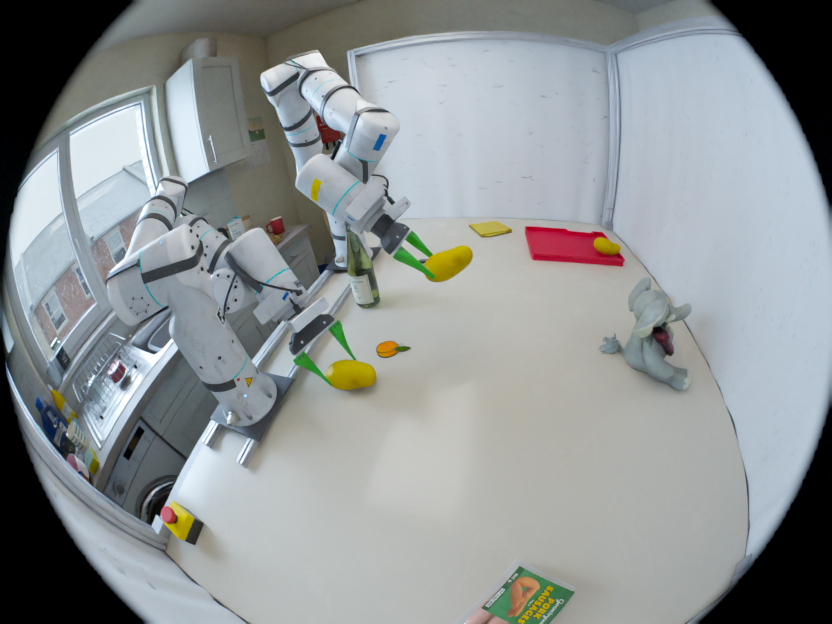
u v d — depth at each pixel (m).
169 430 0.667
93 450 0.320
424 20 1.243
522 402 0.539
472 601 0.241
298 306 0.515
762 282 0.265
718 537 0.133
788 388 0.137
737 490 0.184
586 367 0.581
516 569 0.258
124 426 0.449
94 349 0.615
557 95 0.946
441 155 1.262
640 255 0.932
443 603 0.244
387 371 0.653
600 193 1.175
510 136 1.132
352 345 0.737
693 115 0.390
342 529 0.359
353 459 0.474
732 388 0.353
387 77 1.050
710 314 0.488
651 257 0.845
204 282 0.386
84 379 0.523
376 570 0.298
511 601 0.214
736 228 0.349
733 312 0.386
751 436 0.228
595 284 0.841
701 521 0.196
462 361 0.653
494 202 1.358
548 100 0.976
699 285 0.549
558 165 1.161
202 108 0.864
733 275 0.382
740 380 0.326
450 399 0.571
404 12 1.208
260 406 0.528
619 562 0.225
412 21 1.257
